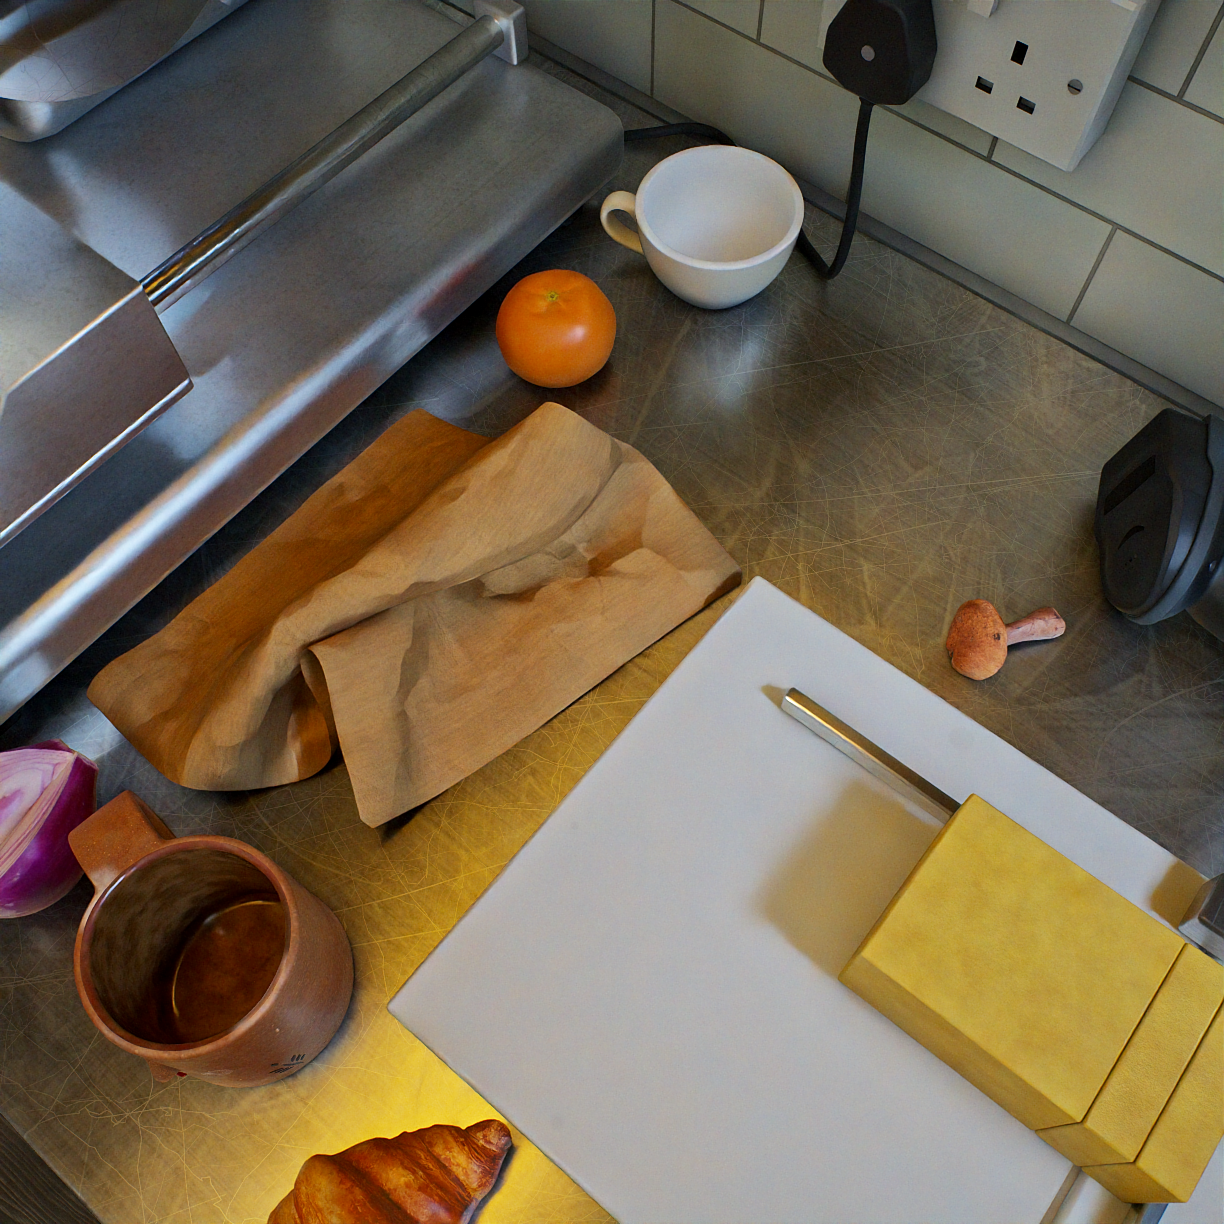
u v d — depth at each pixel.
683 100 0.726
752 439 0.623
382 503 0.594
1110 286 0.618
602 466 0.545
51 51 0.575
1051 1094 0.403
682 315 0.662
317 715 0.548
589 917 0.487
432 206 0.620
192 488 0.545
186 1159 0.466
